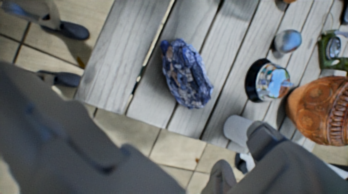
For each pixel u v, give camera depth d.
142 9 0.198
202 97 0.205
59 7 0.722
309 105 0.267
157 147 1.072
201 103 0.211
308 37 0.337
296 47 0.268
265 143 0.101
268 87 0.260
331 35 0.338
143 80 0.216
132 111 0.219
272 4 0.279
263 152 0.102
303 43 0.334
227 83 0.273
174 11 0.214
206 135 0.277
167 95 0.234
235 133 0.261
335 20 0.367
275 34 0.301
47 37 0.727
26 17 0.408
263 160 0.074
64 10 0.732
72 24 0.726
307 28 0.330
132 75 0.209
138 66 0.210
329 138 0.257
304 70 0.359
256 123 0.150
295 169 0.053
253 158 0.104
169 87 0.223
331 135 0.252
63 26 0.694
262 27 0.280
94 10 0.779
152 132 1.036
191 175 1.239
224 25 0.248
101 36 0.186
